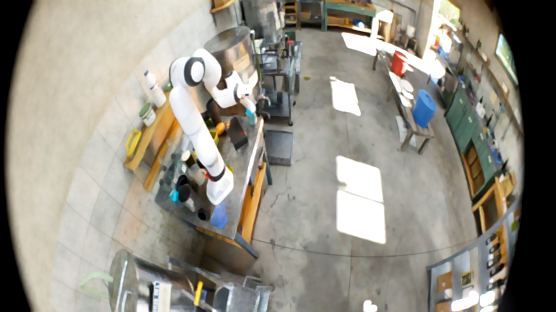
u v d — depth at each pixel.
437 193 1.288
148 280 0.405
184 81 0.577
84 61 0.356
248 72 1.389
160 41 0.904
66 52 0.212
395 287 1.046
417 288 0.907
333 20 3.812
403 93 1.720
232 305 0.800
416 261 1.063
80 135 0.409
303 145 2.186
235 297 0.824
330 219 1.634
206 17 1.376
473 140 0.844
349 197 1.698
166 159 1.140
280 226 1.719
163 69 0.995
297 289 1.358
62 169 0.288
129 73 0.704
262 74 1.908
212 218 0.960
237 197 1.017
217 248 1.709
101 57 0.469
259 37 2.191
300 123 2.392
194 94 1.413
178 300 0.521
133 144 0.724
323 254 1.473
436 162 1.492
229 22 1.838
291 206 1.807
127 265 0.374
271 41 2.245
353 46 3.440
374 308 1.034
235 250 1.670
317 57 3.305
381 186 1.646
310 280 1.375
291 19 4.282
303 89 2.784
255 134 1.251
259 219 1.804
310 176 1.941
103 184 0.583
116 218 0.670
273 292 1.387
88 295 0.327
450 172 1.300
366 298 1.119
